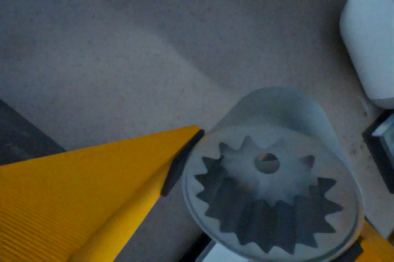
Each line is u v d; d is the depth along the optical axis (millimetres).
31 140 85
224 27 134
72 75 107
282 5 147
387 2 122
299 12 152
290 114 51
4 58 98
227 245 64
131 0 115
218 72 133
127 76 116
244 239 65
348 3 143
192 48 127
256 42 141
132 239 119
